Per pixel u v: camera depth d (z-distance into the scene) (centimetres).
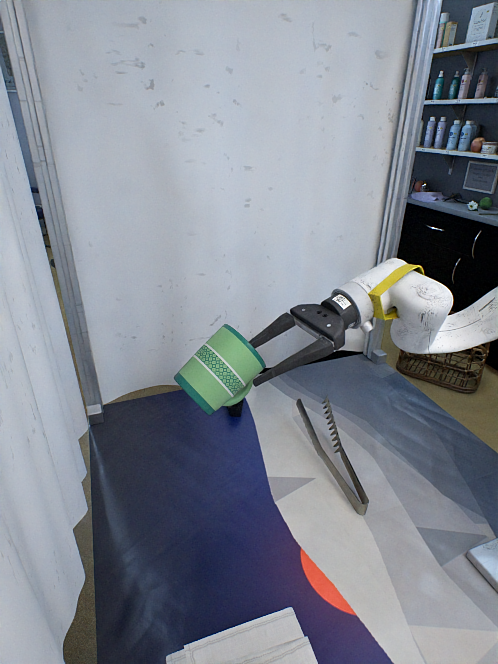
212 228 80.1
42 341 50.1
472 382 239.9
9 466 36.6
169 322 87.2
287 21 69.8
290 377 97.7
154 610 51.6
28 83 58.3
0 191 41.6
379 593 53.7
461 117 270.8
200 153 73.2
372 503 66.2
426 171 306.7
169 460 74.0
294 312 70.0
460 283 258.0
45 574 43.7
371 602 52.7
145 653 47.5
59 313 69.1
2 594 25.0
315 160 83.5
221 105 71.5
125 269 79.7
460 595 53.6
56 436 54.9
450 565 57.2
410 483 69.9
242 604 52.4
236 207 81.7
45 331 57.2
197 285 83.9
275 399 90.1
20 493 38.5
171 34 64.5
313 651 47.9
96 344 81.8
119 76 65.8
